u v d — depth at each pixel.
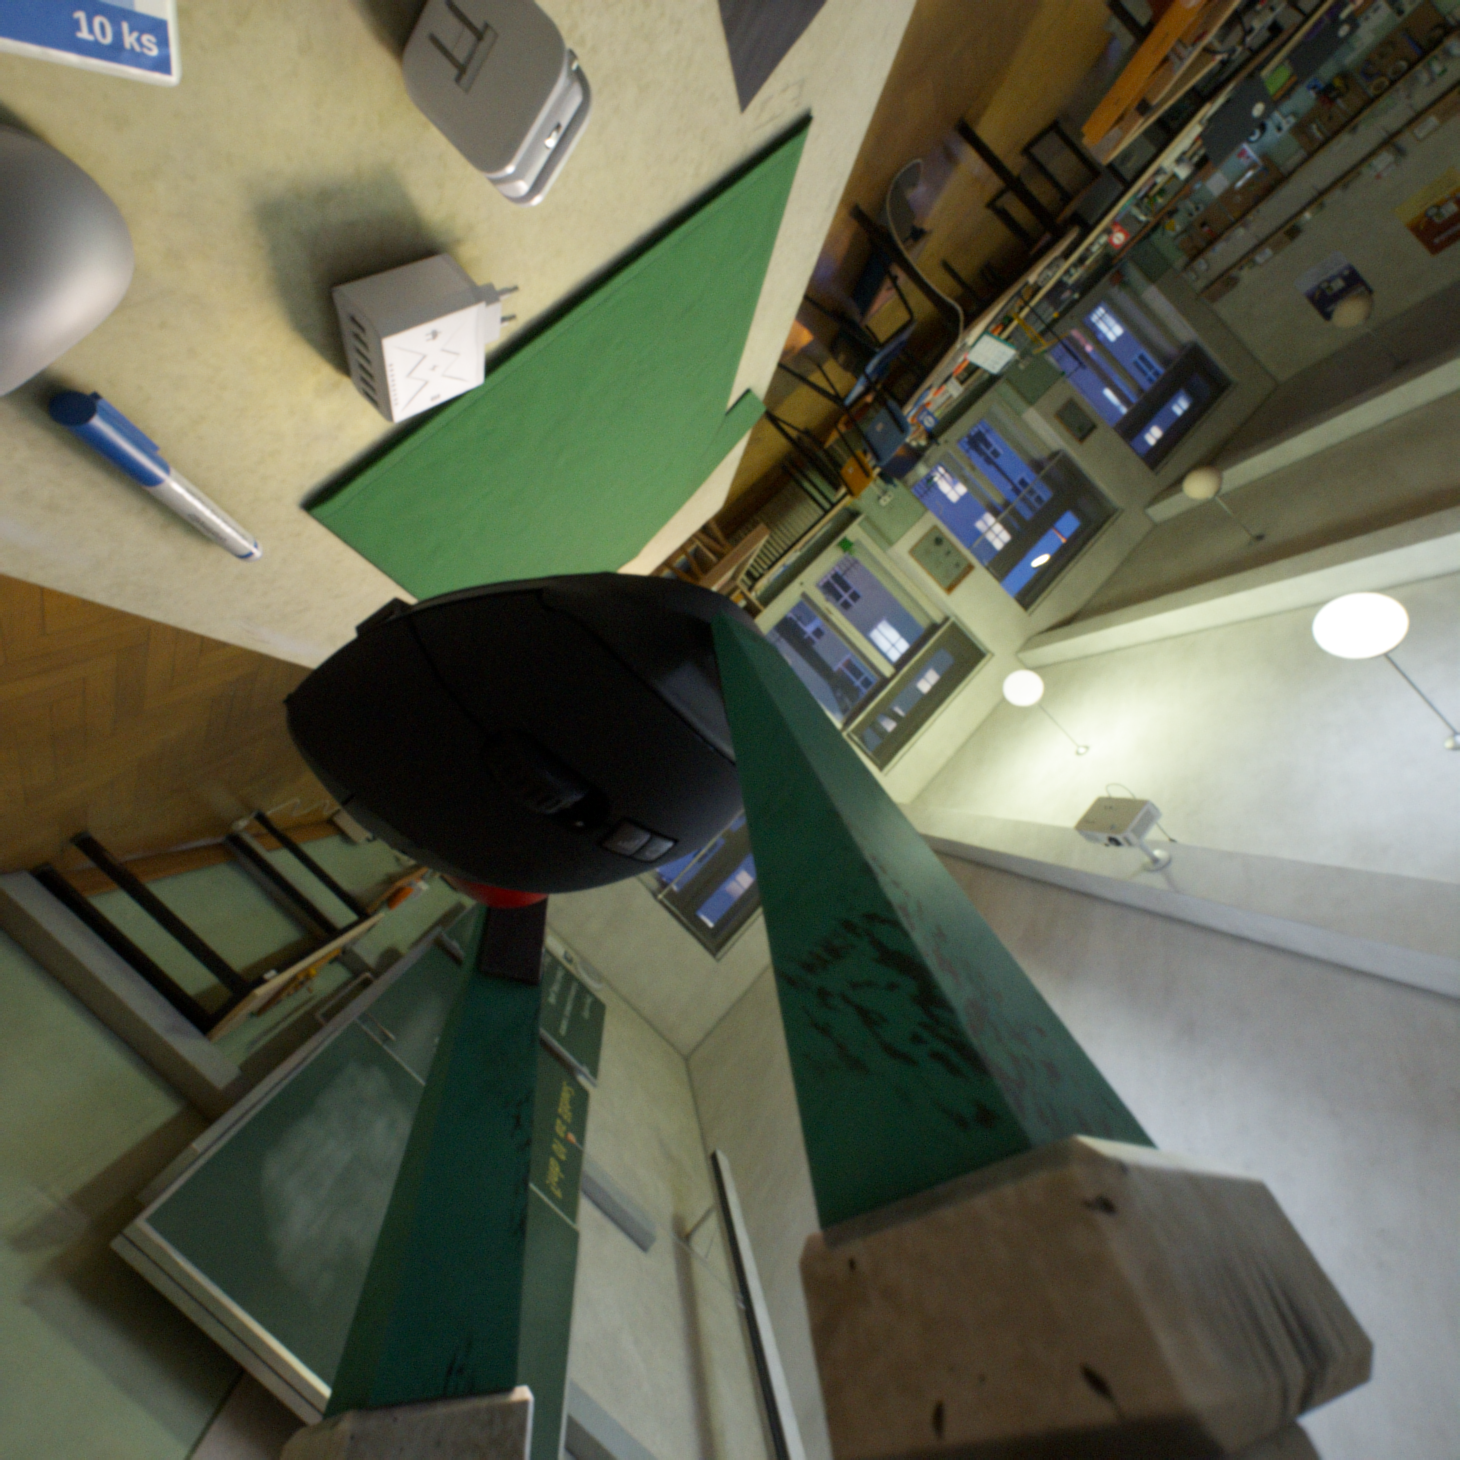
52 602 1.126
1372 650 2.275
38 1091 1.369
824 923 0.061
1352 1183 1.678
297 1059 1.717
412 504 0.462
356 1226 1.561
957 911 0.066
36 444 0.244
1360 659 3.069
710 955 5.441
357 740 0.092
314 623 0.494
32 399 0.232
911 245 3.027
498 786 0.101
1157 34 1.180
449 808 0.102
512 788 0.097
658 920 5.391
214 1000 1.934
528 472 0.561
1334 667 3.158
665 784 0.119
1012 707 5.824
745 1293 2.357
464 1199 0.109
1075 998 2.805
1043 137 3.711
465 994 0.134
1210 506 5.936
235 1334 1.216
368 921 2.533
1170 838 2.894
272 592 0.425
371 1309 0.099
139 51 0.167
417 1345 0.093
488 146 0.235
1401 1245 1.530
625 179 0.377
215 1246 1.279
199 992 1.913
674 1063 5.010
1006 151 3.473
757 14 0.353
